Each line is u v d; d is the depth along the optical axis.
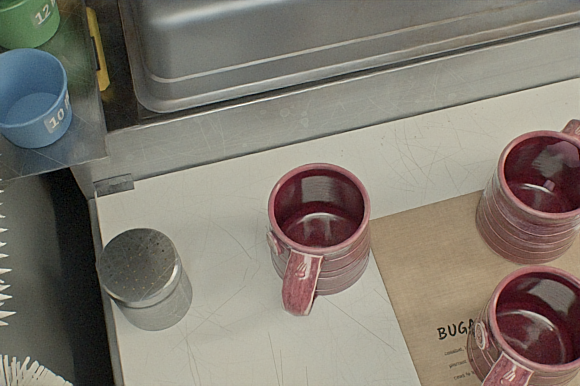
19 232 0.711
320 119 0.836
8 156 0.620
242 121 0.813
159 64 0.748
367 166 0.837
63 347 0.766
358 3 0.737
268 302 0.771
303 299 0.686
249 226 0.811
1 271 0.471
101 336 0.957
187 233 0.810
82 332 0.862
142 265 0.699
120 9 0.841
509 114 0.860
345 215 0.799
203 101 0.781
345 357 0.743
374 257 0.786
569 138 0.718
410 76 0.819
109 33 0.847
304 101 0.811
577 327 0.698
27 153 0.621
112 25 0.852
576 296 0.668
